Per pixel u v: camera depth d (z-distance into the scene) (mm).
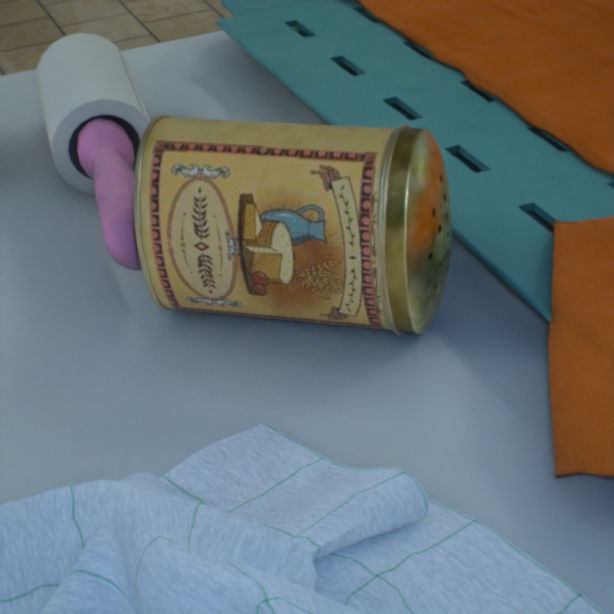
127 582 392
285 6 847
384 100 710
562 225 573
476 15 792
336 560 429
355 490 442
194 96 793
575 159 632
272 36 803
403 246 511
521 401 511
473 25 776
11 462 501
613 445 445
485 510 459
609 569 430
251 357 550
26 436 515
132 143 700
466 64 730
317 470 477
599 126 650
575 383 469
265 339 561
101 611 397
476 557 433
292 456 486
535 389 517
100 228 657
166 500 393
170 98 793
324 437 501
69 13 3753
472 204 601
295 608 344
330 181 515
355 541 429
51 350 566
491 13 796
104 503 421
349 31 801
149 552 369
